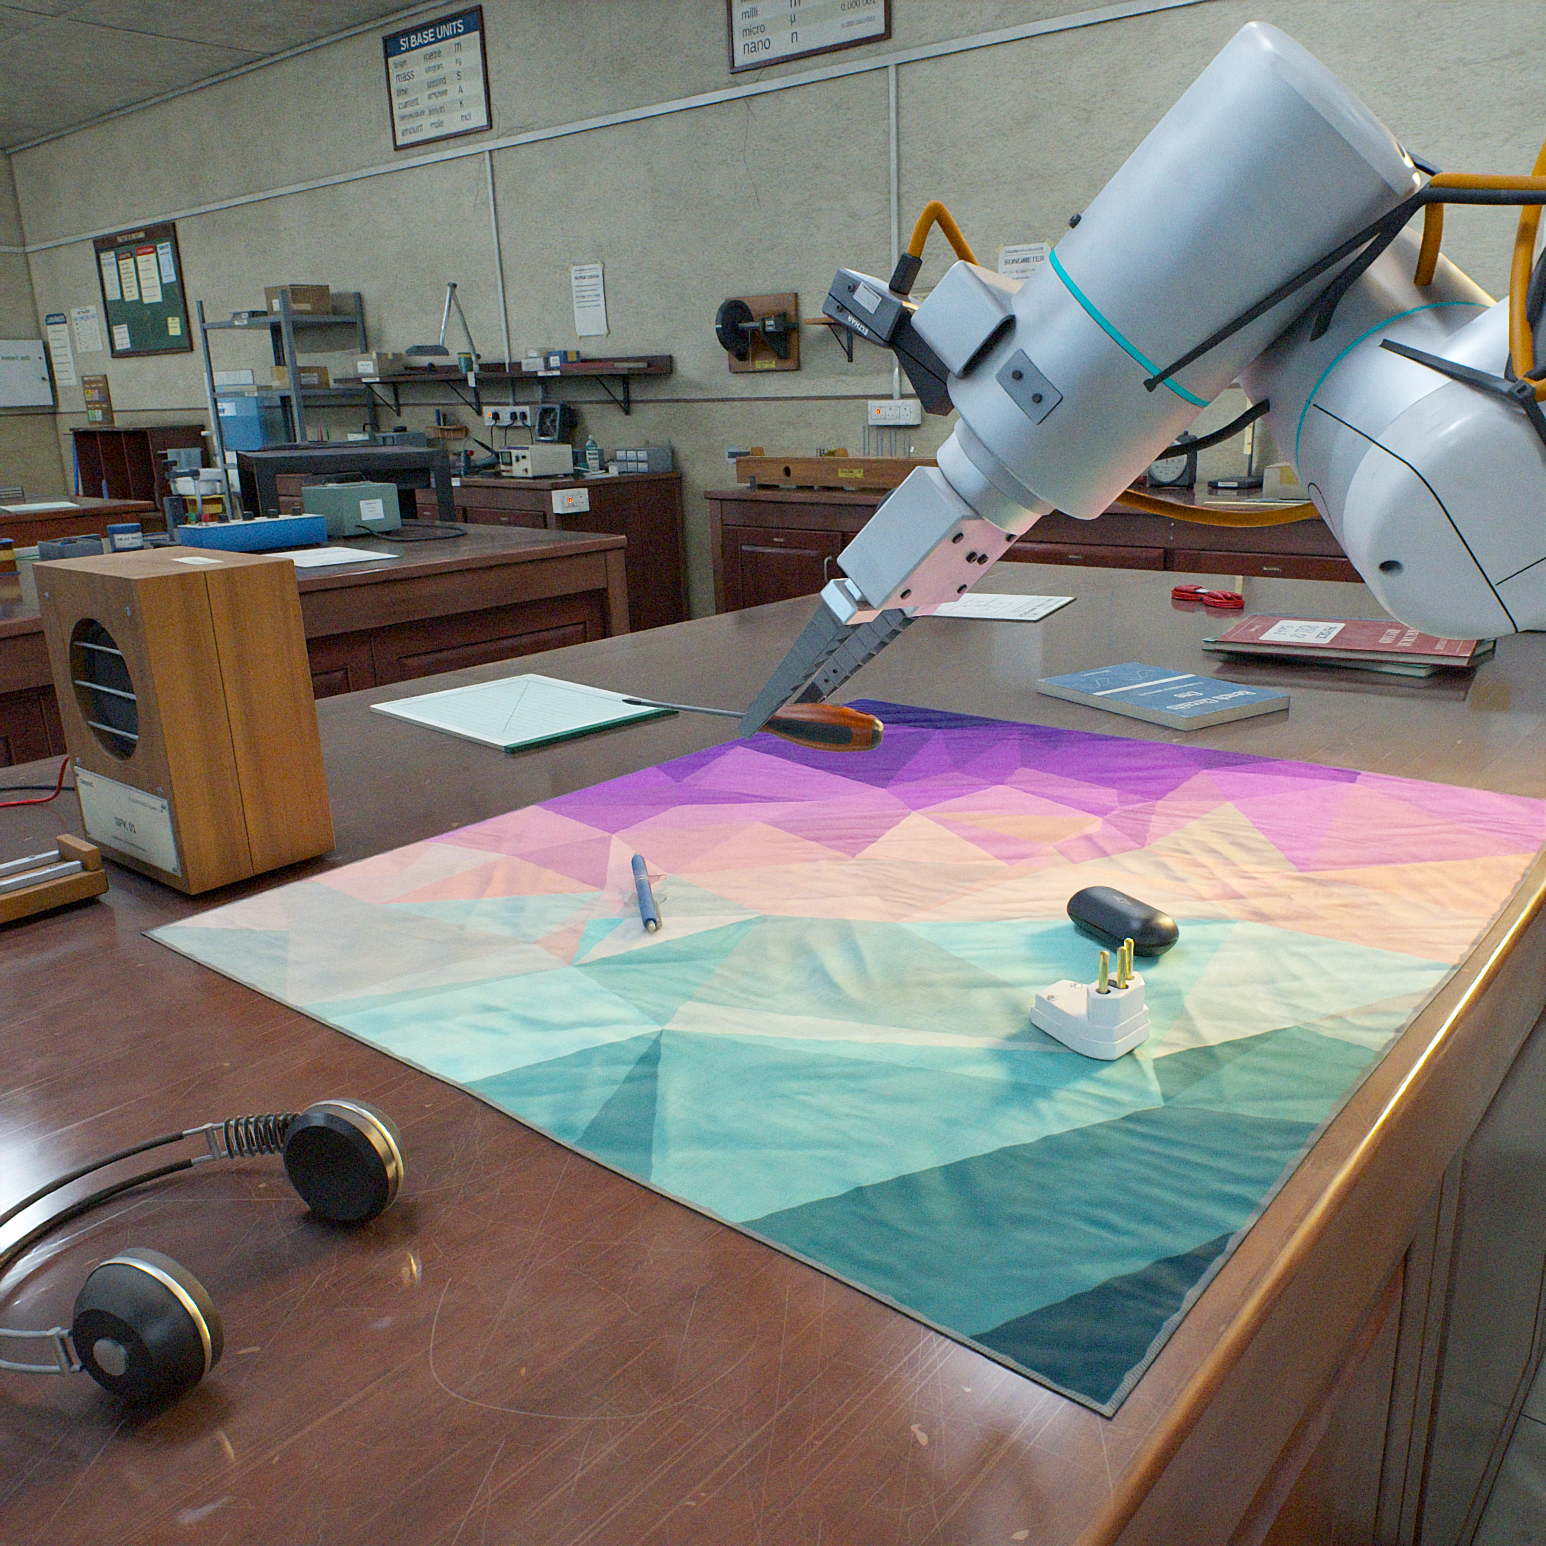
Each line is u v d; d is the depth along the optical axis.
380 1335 0.481
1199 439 0.606
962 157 4.602
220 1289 0.508
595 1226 0.540
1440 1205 0.872
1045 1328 0.474
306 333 7.392
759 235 5.236
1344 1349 0.715
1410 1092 0.631
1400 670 1.464
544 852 0.978
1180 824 0.998
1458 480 0.448
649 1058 0.671
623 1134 0.604
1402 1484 0.925
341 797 1.132
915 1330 0.476
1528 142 3.536
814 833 1.001
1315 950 0.774
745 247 5.294
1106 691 1.373
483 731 1.316
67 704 0.962
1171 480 4.063
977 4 4.435
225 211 7.628
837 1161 0.578
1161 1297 0.488
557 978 0.766
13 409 9.490
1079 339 0.545
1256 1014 0.698
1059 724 1.302
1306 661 1.540
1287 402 0.548
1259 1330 0.481
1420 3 3.618
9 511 4.349
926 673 1.552
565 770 1.193
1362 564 0.485
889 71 4.686
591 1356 0.468
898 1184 0.560
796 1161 0.578
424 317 6.695
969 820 1.020
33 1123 0.629
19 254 9.366
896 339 0.628
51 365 9.561
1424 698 1.359
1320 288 0.538
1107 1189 0.553
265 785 0.932
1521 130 3.539
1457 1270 0.957
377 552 2.916
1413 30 3.644
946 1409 0.439
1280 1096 0.620
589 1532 0.395
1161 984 0.727
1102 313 0.538
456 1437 0.433
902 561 0.609
